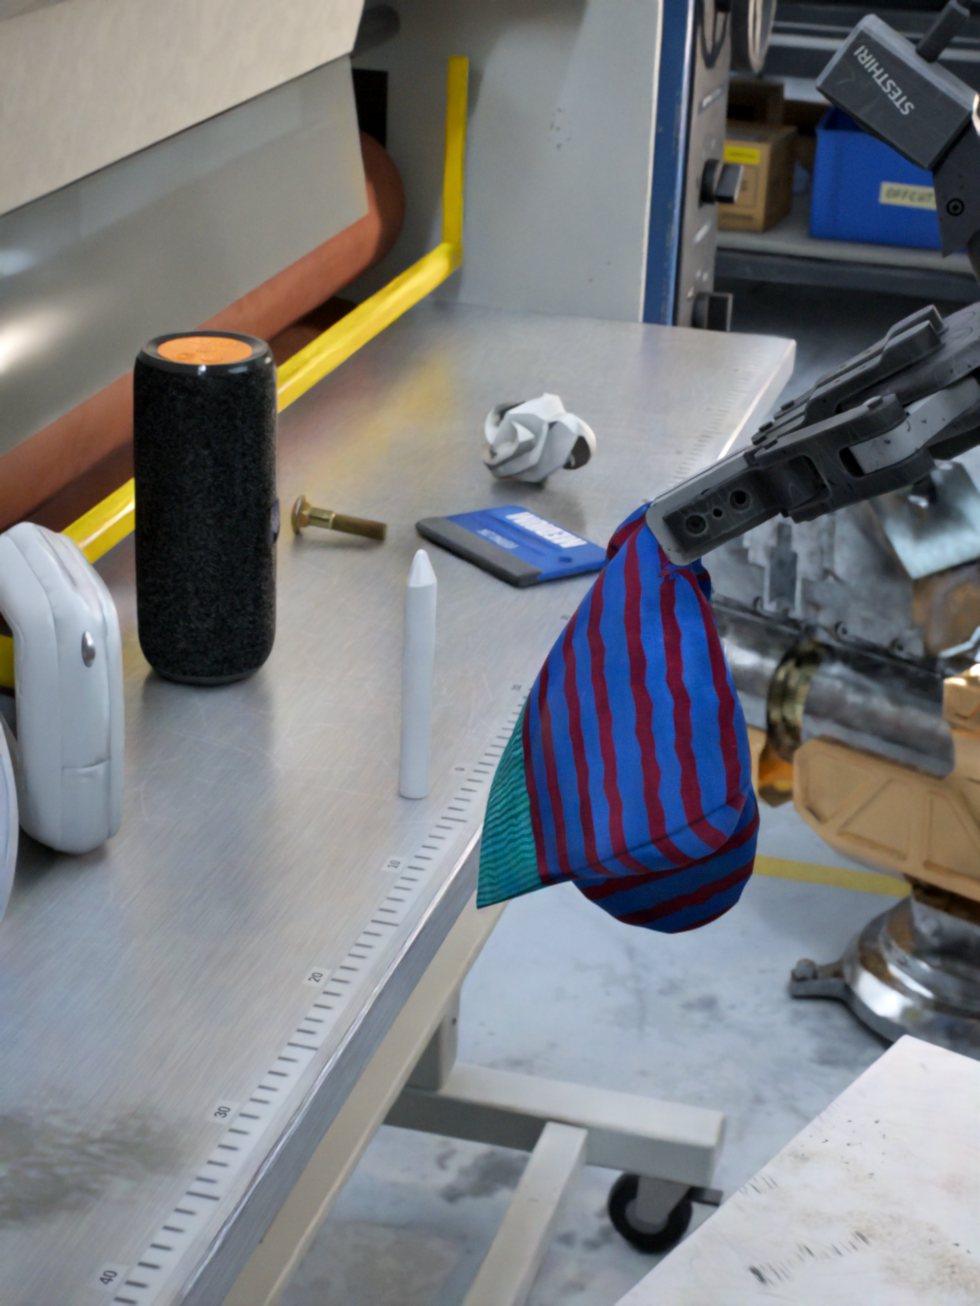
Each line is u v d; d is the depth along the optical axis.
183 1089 0.899
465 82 1.824
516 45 1.834
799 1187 0.895
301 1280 2.238
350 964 0.985
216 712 1.201
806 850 3.056
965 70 7.975
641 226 1.859
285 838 1.083
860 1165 0.910
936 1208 0.887
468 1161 2.419
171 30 1.391
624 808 0.781
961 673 2.527
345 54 1.742
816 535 2.658
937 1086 0.961
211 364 1.159
